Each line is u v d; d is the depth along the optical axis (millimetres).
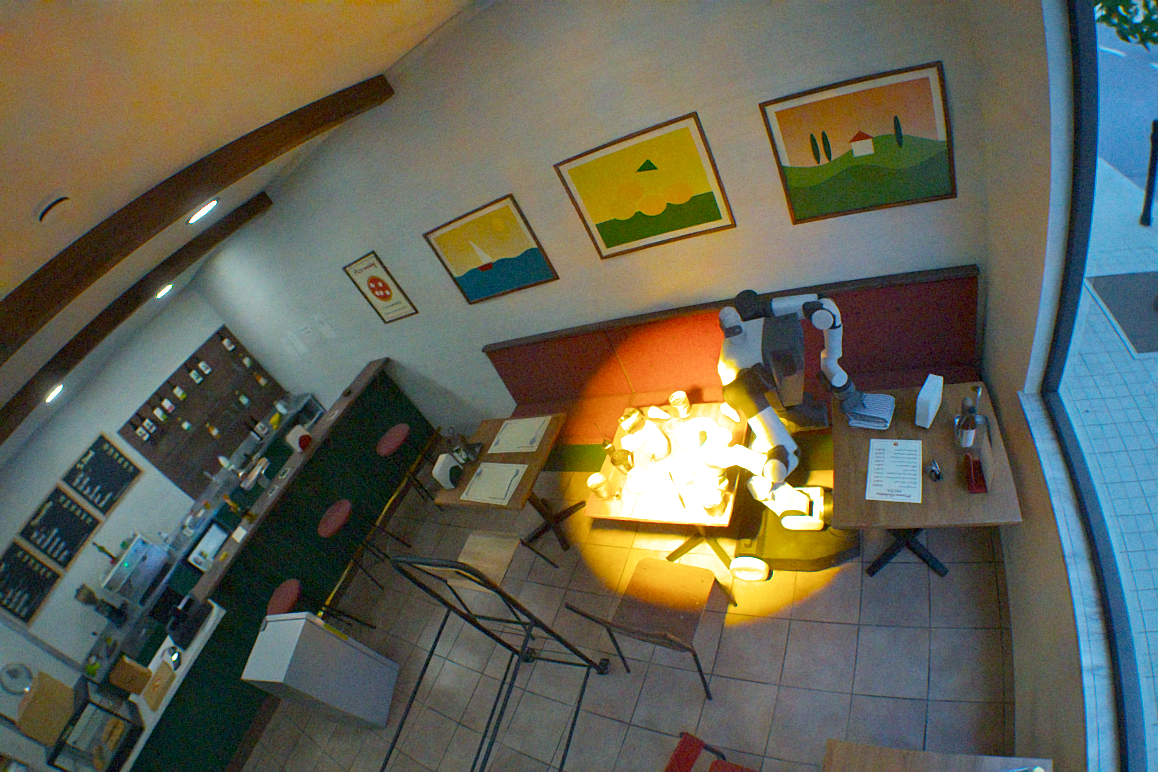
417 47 1923
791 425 1699
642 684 2139
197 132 1136
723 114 1757
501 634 2761
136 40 521
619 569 2728
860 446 1693
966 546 1754
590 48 1741
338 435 3871
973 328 1818
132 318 3377
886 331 2071
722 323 1523
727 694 1903
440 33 1837
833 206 1839
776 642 1969
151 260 2177
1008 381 1563
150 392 4302
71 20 357
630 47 1682
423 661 2857
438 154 2429
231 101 1115
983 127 1286
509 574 3100
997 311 1612
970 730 1238
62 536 3336
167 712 2376
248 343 5210
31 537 3052
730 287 2390
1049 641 1018
